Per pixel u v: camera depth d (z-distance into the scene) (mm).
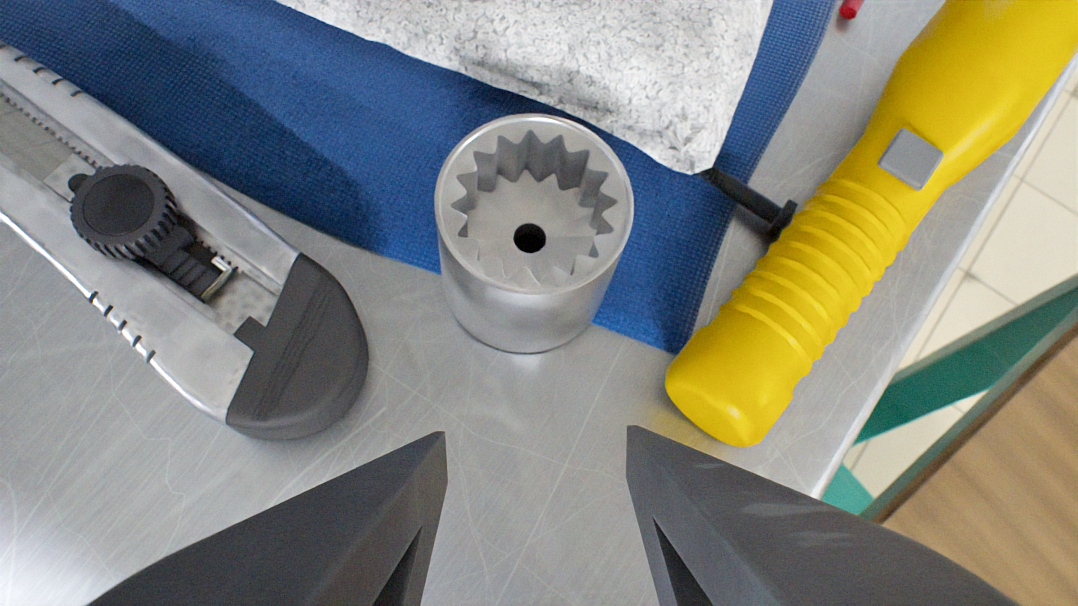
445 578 230
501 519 236
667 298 260
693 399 230
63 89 243
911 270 272
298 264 233
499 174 238
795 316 230
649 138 255
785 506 101
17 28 271
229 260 239
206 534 229
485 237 232
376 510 104
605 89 240
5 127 248
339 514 102
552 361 252
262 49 276
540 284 206
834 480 960
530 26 237
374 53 280
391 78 277
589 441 245
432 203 264
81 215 224
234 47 276
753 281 240
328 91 273
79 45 271
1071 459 395
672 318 258
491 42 236
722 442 249
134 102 266
